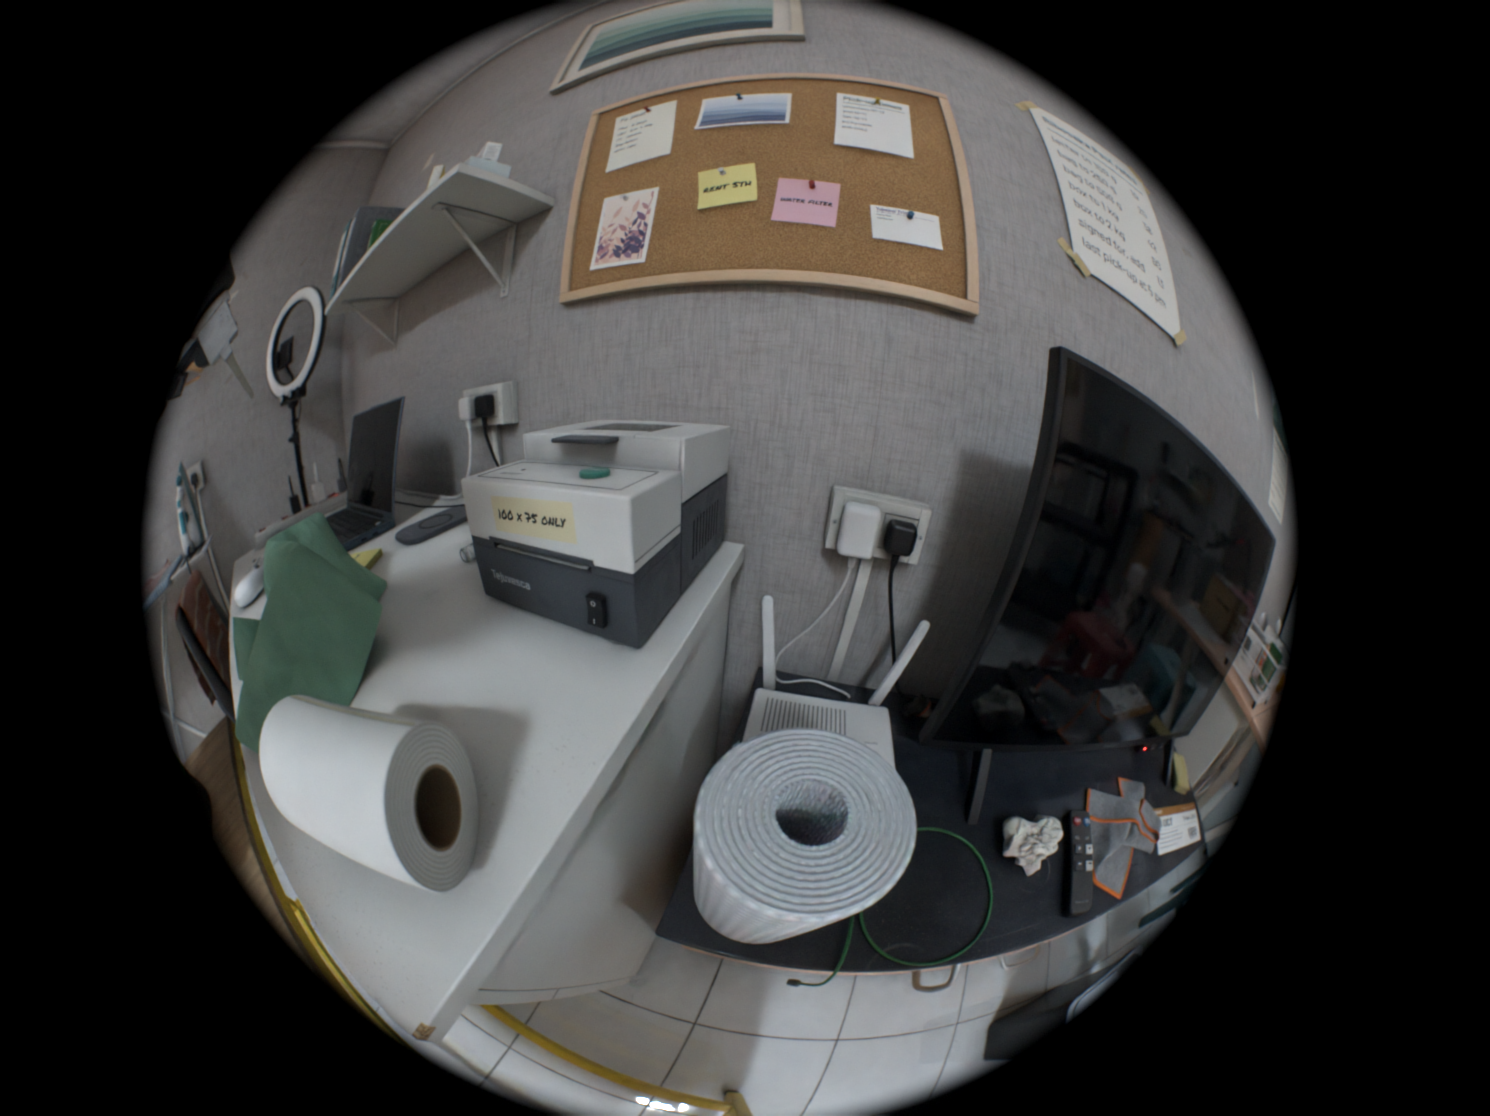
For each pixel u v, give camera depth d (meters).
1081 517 0.190
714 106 0.204
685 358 0.411
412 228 0.236
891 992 0.272
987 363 0.299
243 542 0.394
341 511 0.485
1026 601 0.234
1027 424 0.308
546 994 0.101
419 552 0.378
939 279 0.268
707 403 0.429
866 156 0.209
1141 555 0.169
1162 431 0.119
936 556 0.417
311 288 0.284
